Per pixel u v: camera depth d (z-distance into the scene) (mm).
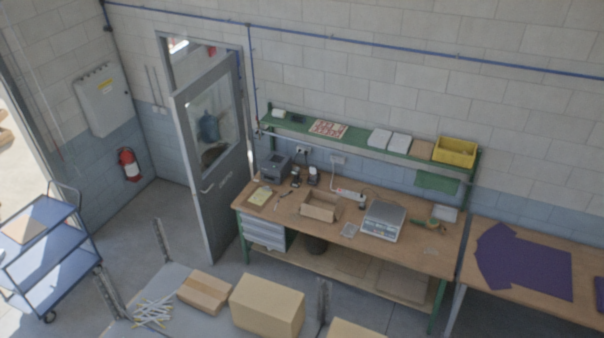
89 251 4438
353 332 1994
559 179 3283
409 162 3793
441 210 3820
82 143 4474
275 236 3940
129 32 4357
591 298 3124
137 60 4548
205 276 2371
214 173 4073
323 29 3402
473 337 3831
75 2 4009
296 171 4023
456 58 3008
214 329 2188
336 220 3764
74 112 4292
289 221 3770
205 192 3903
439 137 3441
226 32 3830
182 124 3434
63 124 4211
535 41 2802
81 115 4376
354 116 3760
